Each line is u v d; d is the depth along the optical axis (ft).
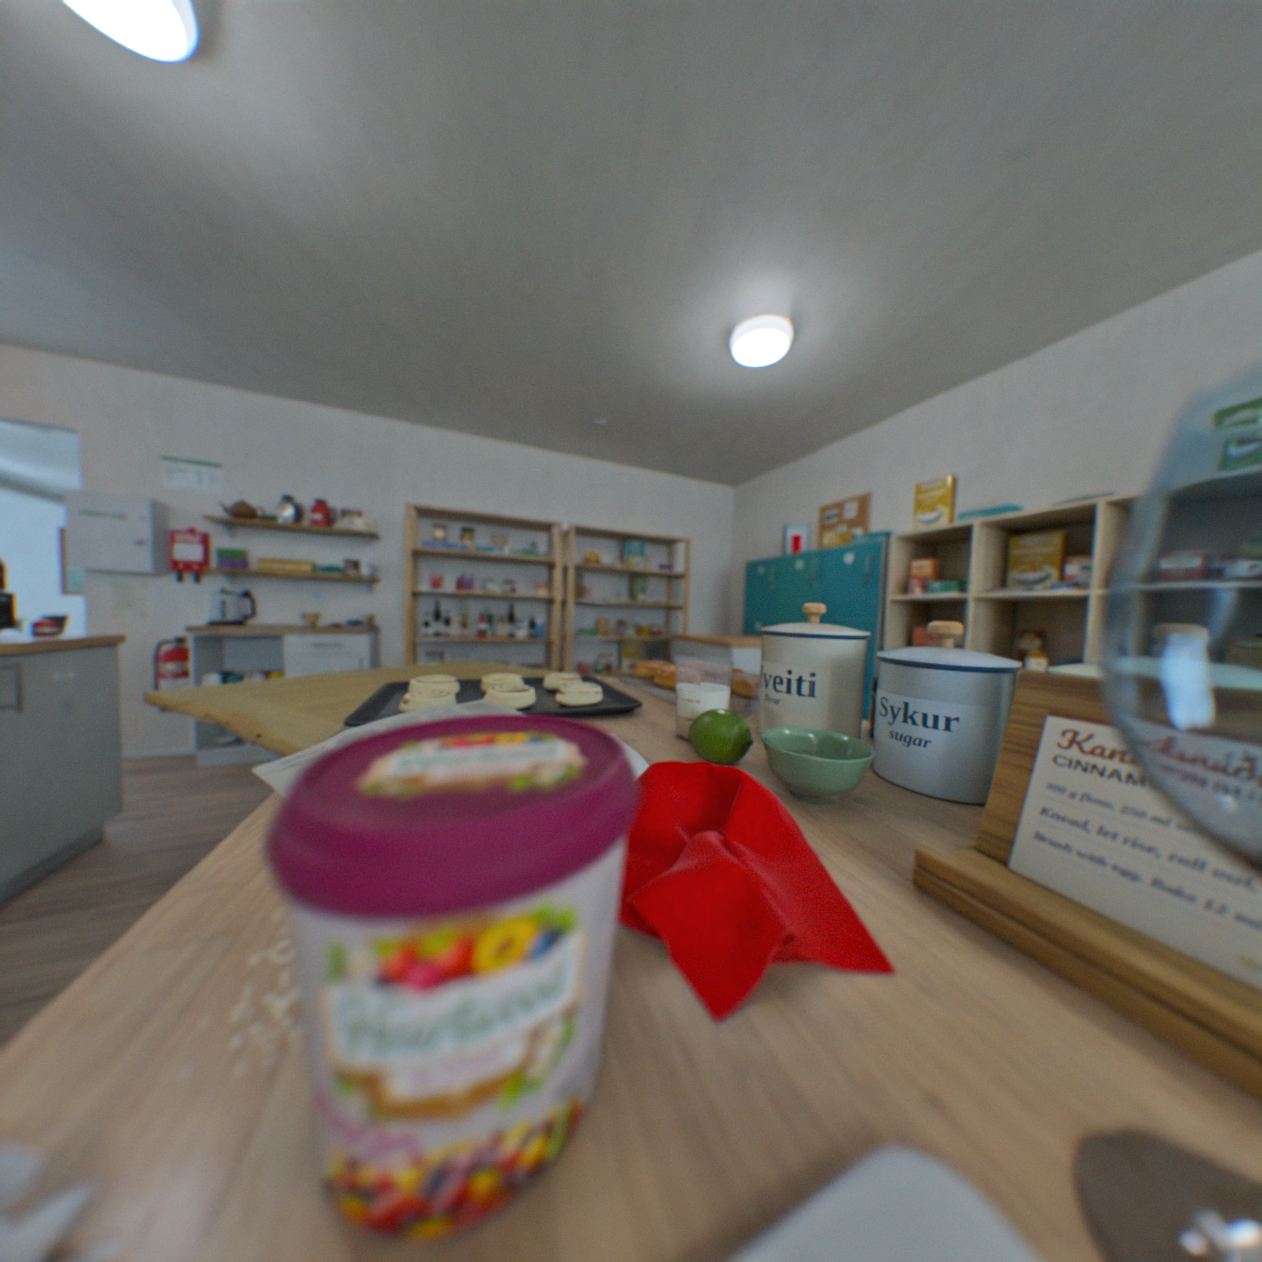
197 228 5.023
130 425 8.207
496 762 0.458
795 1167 0.394
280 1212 0.353
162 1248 0.332
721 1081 0.465
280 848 0.318
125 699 8.413
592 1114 0.430
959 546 7.679
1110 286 5.400
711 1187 0.378
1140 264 5.061
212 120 3.884
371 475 9.917
